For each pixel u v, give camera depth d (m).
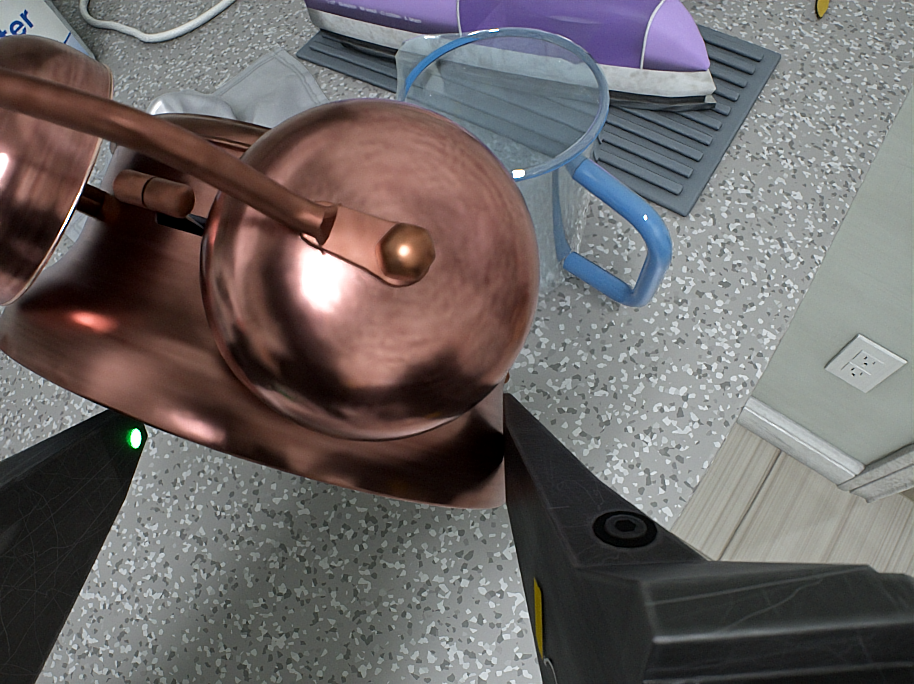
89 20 0.417
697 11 0.325
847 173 0.268
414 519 0.238
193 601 0.238
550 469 0.092
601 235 0.275
